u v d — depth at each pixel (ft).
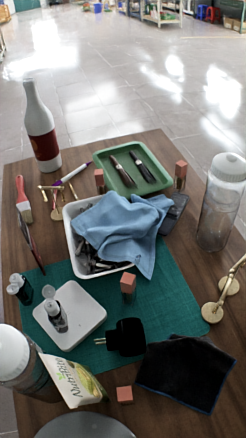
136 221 1.983
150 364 1.393
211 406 1.267
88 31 19.003
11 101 10.126
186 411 1.270
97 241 1.869
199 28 18.465
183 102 8.858
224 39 15.823
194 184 2.463
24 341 0.927
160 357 1.413
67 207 2.204
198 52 13.275
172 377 1.363
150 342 1.472
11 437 2.948
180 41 15.123
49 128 2.390
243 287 1.754
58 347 1.565
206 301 1.716
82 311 1.653
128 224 1.979
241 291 1.736
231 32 17.739
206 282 1.809
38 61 13.913
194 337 1.467
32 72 12.523
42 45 16.980
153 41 15.209
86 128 8.003
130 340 1.429
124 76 10.852
